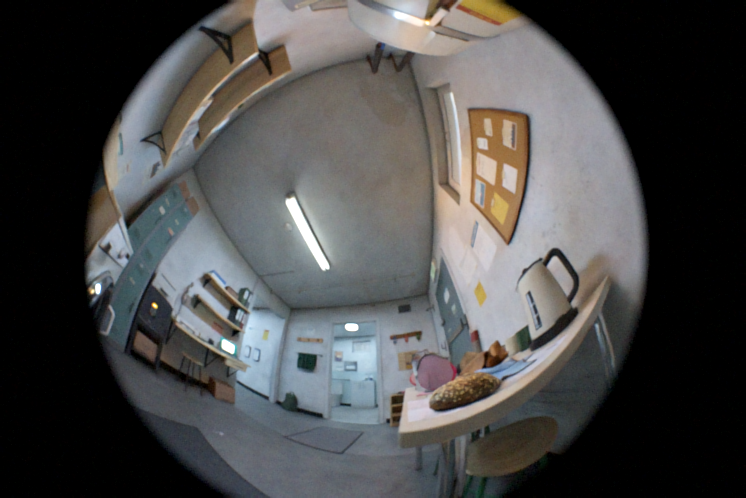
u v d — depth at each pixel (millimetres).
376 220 1887
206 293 1323
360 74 762
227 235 1927
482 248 838
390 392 1797
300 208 1714
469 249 1036
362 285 2743
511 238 527
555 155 128
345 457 377
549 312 150
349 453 450
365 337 4614
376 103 998
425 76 606
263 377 2116
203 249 1389
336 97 938
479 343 832
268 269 2476
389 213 1824
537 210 314
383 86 862
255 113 878
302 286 2782
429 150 1305
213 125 418
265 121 983
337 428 1092
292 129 1117
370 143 1288
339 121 1120
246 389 1747
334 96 928
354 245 2141
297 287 2811
